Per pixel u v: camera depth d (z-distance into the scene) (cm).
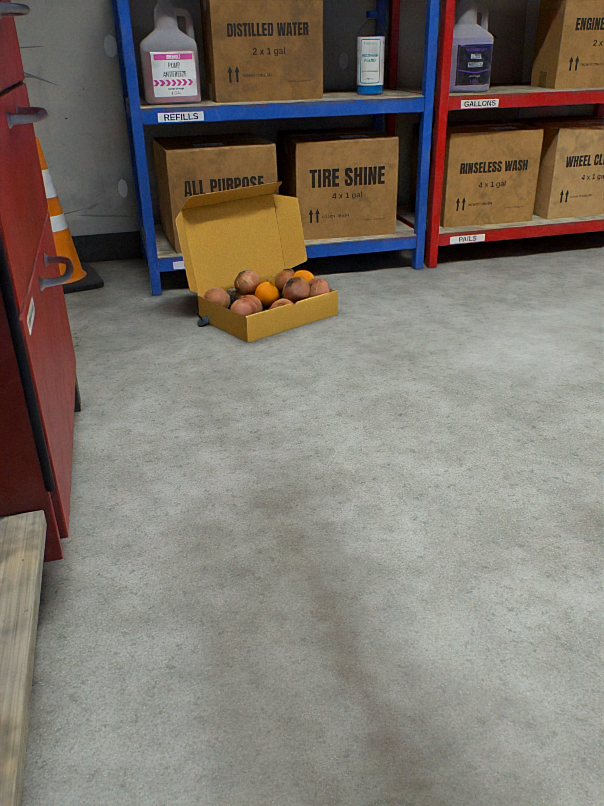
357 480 127.0
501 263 245.6
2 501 87.7
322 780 75.8
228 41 198.7
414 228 236.3
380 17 242.3
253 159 214.4
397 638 93.5
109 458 135.3
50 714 83.9
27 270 90.4
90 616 98.1
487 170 237.6
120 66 228.4
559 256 251.9
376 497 122.2
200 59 236.5
